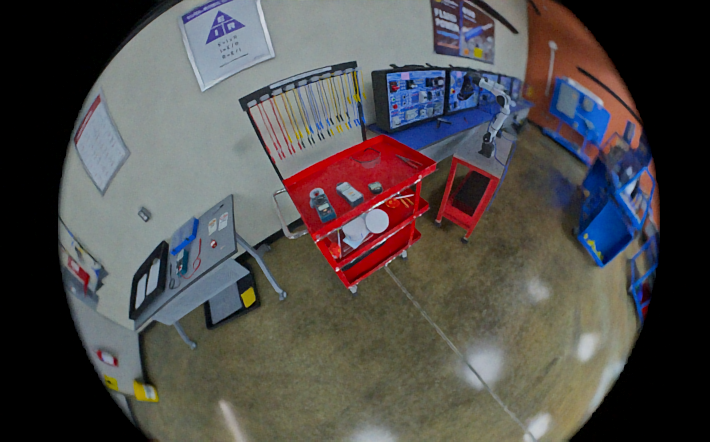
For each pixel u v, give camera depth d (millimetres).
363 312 1229
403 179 846
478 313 1054
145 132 462
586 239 921
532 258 1174
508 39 1247
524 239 1307
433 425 611
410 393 813
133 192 570
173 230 976
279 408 783
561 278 950
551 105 1969
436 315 1124
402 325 1127
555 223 1300
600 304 523
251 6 357
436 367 895
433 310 1151
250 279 1495
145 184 633
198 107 654
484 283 1179
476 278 1221
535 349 712
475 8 741
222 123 831
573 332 594
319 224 749
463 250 1390
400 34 939
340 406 806
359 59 1006
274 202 813
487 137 847
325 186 898
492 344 881
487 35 1130
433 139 1154
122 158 385
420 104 1199
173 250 830
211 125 789
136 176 546
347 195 786
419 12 783
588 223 828
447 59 1300
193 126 707
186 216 1011
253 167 1173
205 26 292
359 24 772
